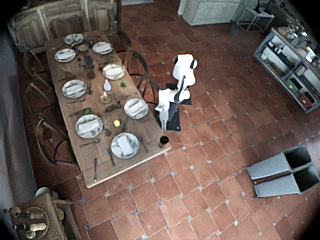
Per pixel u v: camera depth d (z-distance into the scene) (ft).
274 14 15.528
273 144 9.499
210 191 7.534
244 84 11.613
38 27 7.839
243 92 11.172
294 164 6.723
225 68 12.082
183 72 4.603
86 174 4.650
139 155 5.196
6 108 5.922
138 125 5.698
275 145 9.491
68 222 5.340
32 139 7.206
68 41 7.107
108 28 10.182
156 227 6.452
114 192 6.826
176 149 8.257
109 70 6.550
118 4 10.093
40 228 3.414
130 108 5.883
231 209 7.277
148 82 6.419
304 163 6.200
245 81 11.803
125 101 6.081
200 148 8.517
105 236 5.978
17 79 8.238
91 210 6.334
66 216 5.419
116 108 5.871
